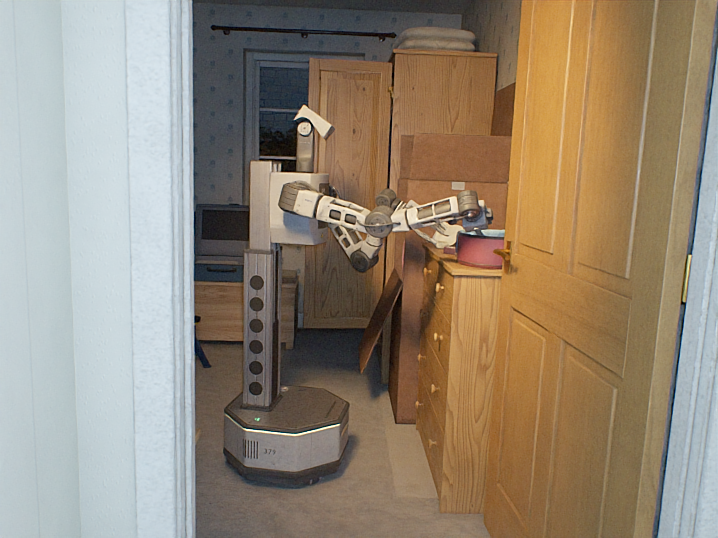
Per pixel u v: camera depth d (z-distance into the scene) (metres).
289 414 2.538
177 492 1.125
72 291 1.062
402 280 3.275
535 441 1.817
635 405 1.280
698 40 1.122
